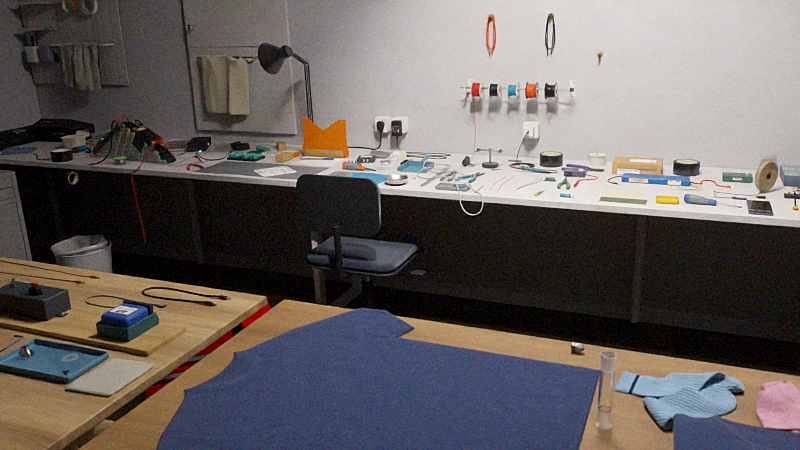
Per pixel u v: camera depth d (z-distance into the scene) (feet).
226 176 9.897
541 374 4.257
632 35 9.471
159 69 12.654
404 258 9.256
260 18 11.487
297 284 12.349
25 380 4.403
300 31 11.356
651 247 10.187
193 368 4.486
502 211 10.911
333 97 11.470
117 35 12.715
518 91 10.028
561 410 3.878
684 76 9.370
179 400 4.123
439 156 10.693
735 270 9.831
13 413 4.042
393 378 4.263
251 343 4.796
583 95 9.941
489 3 10.076
